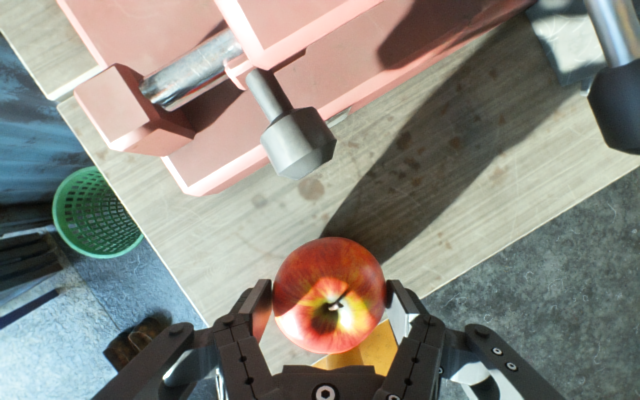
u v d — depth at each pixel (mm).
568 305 1072
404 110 177
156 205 173
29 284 900
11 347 956
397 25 133
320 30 68
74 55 163
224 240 177
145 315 975
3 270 769
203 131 132
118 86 95
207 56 98
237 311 119
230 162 134
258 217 177
